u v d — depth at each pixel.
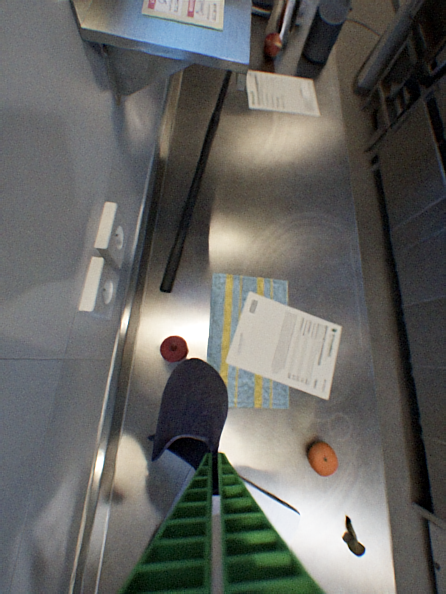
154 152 0.660
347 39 2.727
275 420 0.604
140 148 0.544
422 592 1.301
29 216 0.220
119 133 0.413
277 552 0.086
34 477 0.265
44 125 0.227
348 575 0.533
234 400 0.599
